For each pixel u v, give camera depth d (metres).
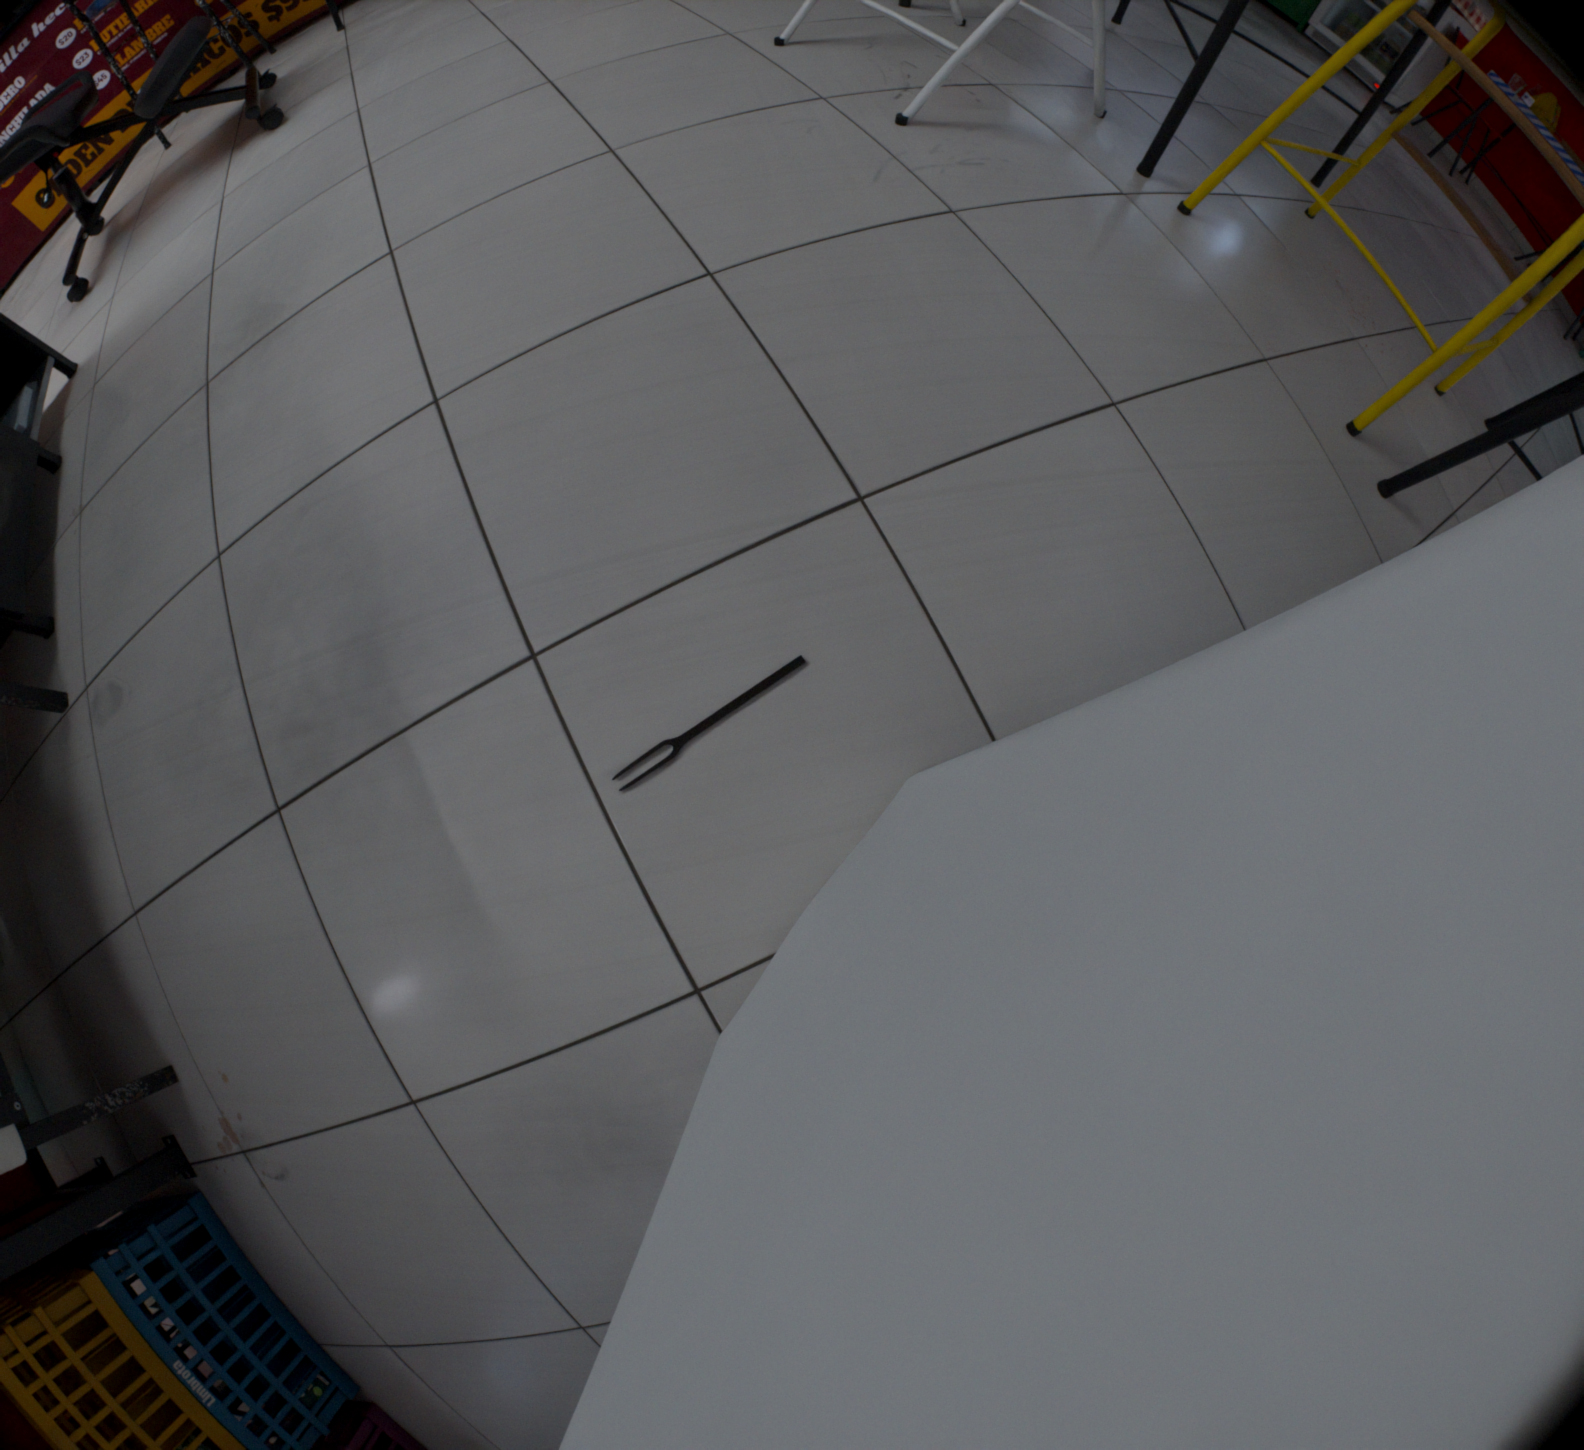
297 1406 0.347
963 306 0.580
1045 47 0.652
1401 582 0.071
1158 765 0.132
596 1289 0.496
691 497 0.559
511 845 0.534
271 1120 0.506
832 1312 0.080
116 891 0.524
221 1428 0.217
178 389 0.581
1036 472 0.564
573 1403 0.477
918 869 0.277
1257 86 0.685
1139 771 0.140
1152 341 0.581
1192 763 0.117
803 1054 0.222
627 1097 0.516
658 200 0.593
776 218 0.590
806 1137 0.157
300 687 0.545
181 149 0.667
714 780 0.539
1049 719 0.254
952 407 0.568
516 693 0.545
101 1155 0.485
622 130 0.609
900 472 0.562
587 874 0.533
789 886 0.532
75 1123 0.315
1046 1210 0.064
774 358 0.572
